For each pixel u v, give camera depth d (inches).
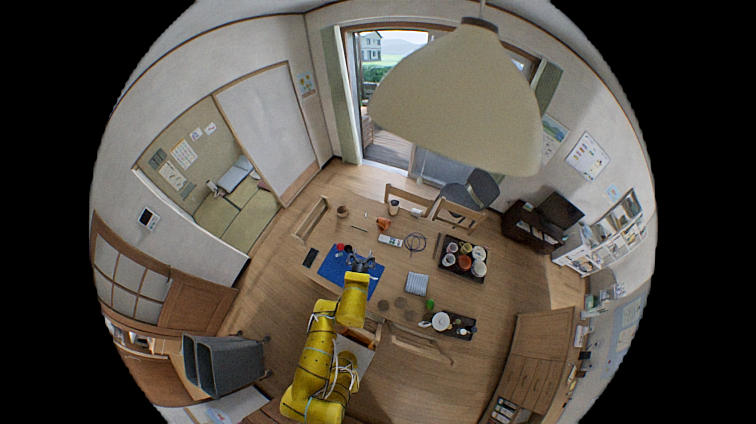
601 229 31.62
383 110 7.58
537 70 18.81
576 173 34.51
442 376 44.28
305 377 11.84
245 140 48.99
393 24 30.23
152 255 21.04
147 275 17.00
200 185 94.51
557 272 59.80
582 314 18.99
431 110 5.85
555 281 57.23
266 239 80.16
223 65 22.02
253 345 42.07
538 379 19.62
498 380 37.62
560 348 19.61
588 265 44.22
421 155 83.72
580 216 39.07
